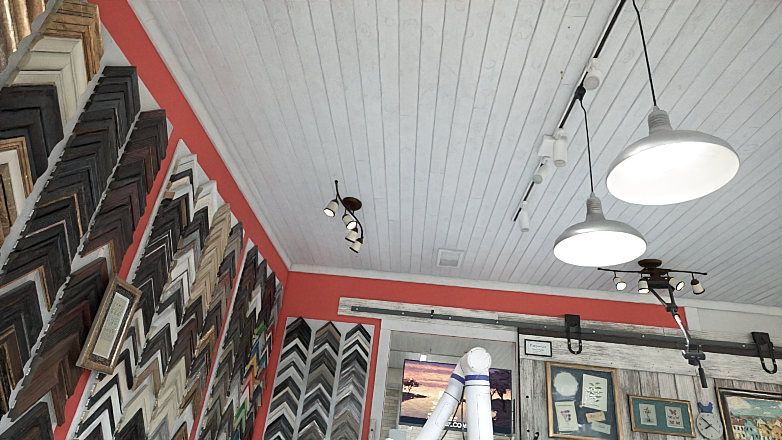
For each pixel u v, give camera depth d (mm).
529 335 4009
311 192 3169
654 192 1390
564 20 1778
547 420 3718
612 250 1792
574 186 2777
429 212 3250
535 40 1875
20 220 1399
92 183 1655
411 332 4112
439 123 2392
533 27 1823
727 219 2929
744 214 2857
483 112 2283
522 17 1787
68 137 1559
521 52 1936
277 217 3567
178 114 2250
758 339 3954
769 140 2252
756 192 2640
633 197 1394
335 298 4265
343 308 4197
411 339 6684
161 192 2139
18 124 1332
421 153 2639
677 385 3828
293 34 1977
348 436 3715
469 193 2972
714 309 4149
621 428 3640
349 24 1897
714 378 3852
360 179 2952
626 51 1876
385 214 3344
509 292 4262
